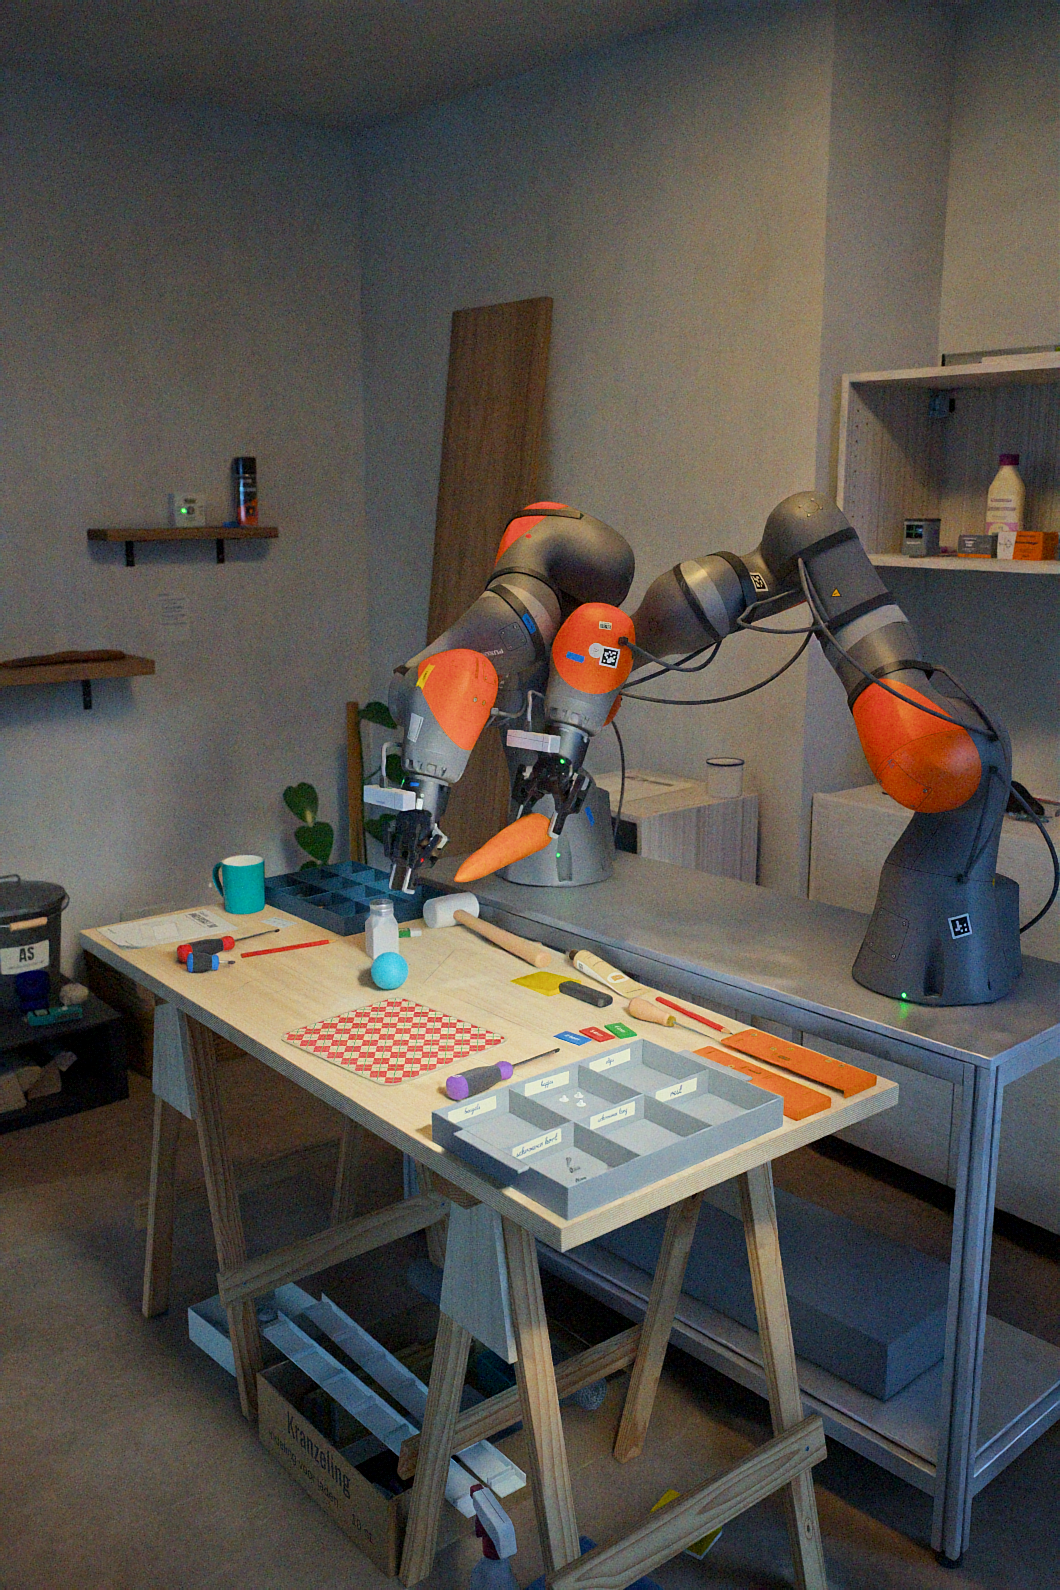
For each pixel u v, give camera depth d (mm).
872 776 3339
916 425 3152
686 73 3166
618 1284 2545
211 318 3991
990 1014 2049
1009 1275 2837
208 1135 2379
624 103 3326
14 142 3581
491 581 2281
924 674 2106
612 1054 1887
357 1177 2913
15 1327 2657
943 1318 2298
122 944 2428
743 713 3286
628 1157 1611
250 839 4345
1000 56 3024
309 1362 2334
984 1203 1939
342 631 4434
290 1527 2146
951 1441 2033
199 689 4154
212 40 3321
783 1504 2196
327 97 3803
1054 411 3005
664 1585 2033
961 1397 2001
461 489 3880
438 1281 2480
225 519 4119
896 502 3151
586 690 2173
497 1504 1828
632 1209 1573
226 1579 2043
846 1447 2327
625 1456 2277
